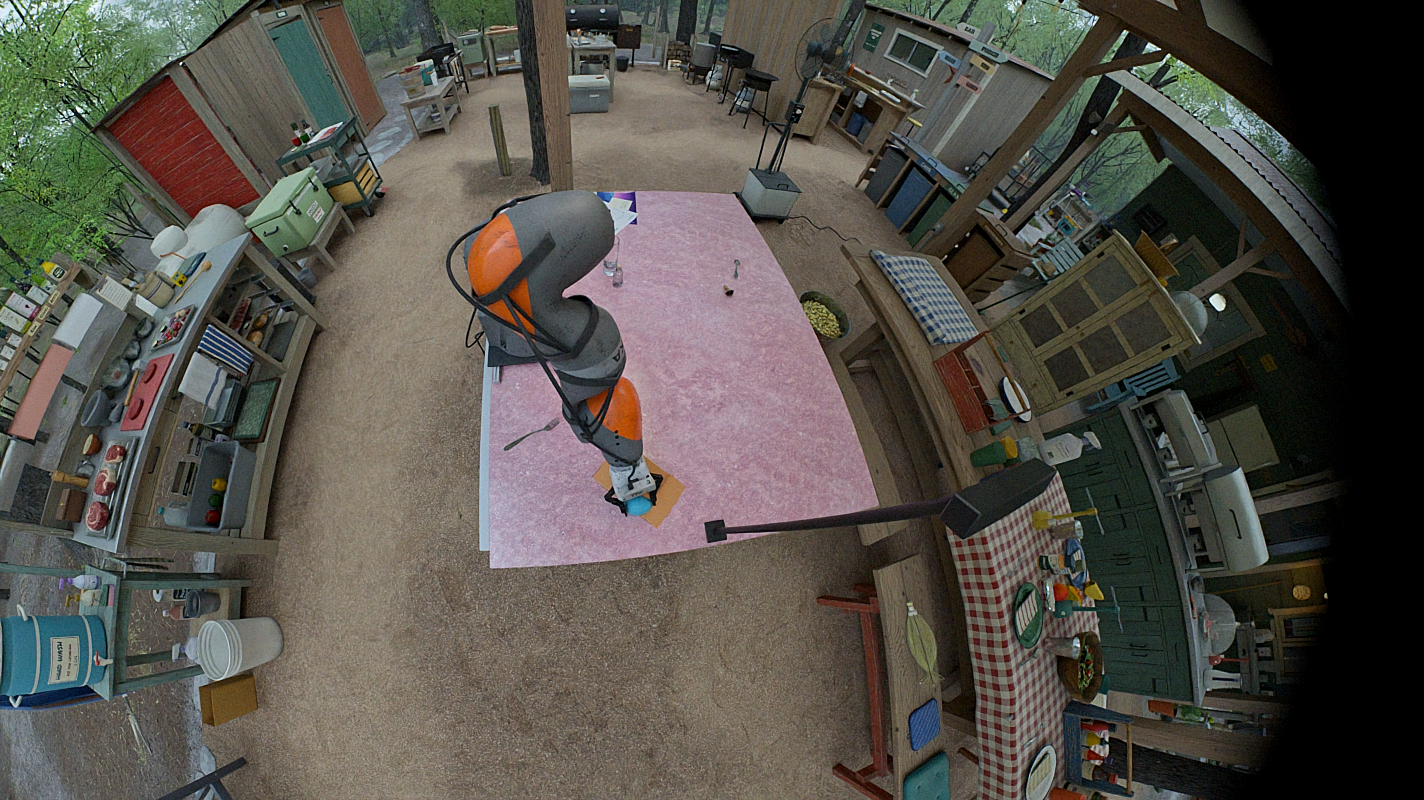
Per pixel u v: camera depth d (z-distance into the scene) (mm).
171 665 993
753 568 1376
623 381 644
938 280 1207
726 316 1128
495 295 367
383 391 1818
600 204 369
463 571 1402
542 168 2607
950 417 889
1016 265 1509
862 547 1370
